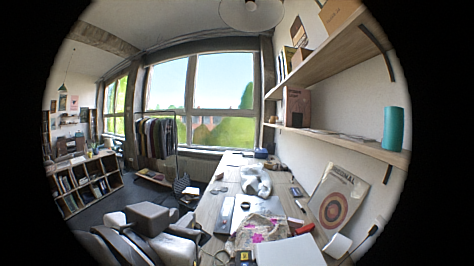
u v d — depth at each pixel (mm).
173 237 56
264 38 1515
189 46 1871
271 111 1650
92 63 1242
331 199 318
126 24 827
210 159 2110
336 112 417
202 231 361
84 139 1719
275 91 994
